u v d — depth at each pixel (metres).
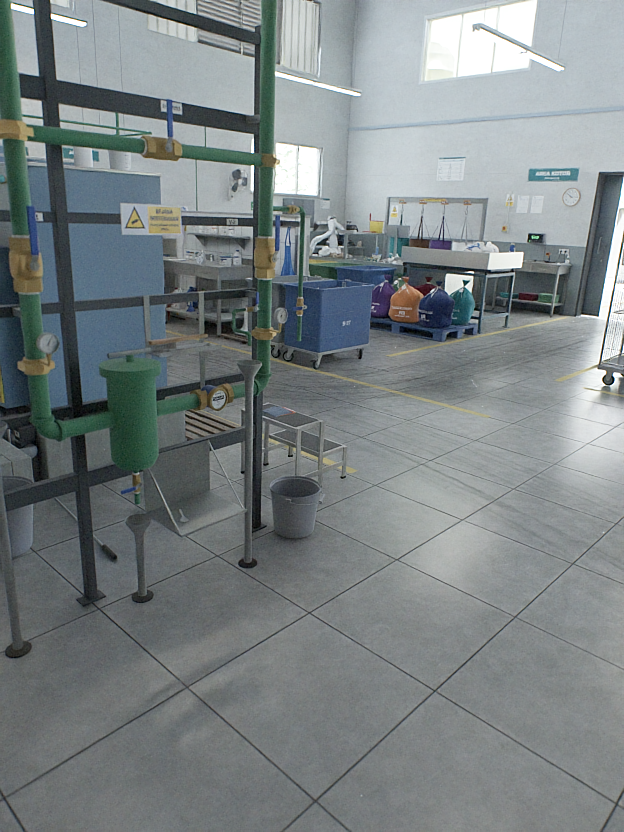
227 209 11.680
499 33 7.582
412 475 3.904
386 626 2.452
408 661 2.263
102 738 1.885
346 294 6.455
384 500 3.544
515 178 11.186
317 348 6.359
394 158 12.841
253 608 2.530
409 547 3.048
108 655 2.231
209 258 8.656
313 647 2.316
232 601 2.569
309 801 1.708
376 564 2.887
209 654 2.257
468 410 5.289
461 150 11.792
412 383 6.085
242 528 3.166
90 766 1.787
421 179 12.504
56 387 3.486
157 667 2.183
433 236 12.574
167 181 10.637
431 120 12.096
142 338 3.810
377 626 2.449
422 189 12.534
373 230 10.721
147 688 2.086
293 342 6.581
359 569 2.840
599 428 4.959
